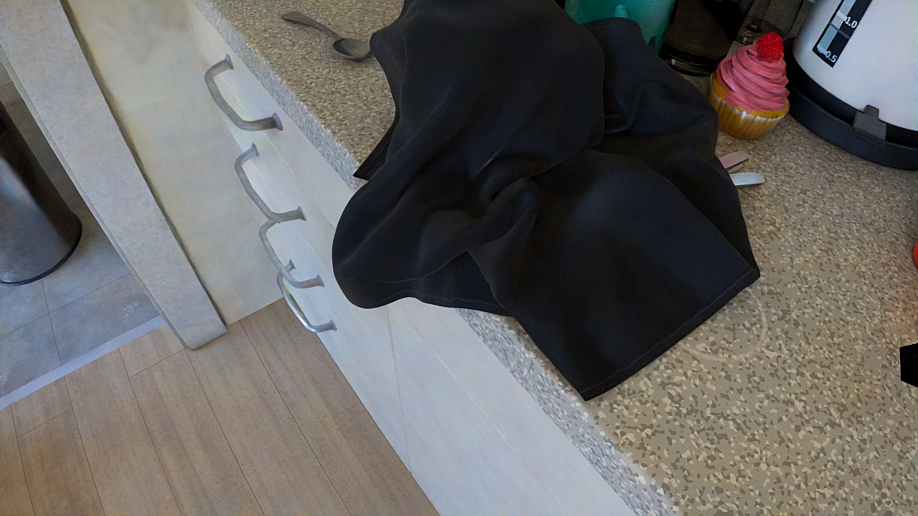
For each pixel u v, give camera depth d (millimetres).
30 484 1024
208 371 1233
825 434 244
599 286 280
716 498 224
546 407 281
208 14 541
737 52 373
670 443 241
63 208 1415
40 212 1307
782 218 341
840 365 270
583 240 299
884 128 350
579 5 367
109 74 768
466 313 314
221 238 1128
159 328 1301
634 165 312
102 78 765
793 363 270
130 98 815
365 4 513
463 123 293
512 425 396
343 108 397
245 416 1168
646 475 232
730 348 275
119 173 867
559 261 292
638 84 337
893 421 248
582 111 329
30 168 1259
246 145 815
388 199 310
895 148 371
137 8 733
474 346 385
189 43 820
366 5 511
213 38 674
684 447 240
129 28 744
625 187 308
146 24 757
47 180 1348
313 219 641
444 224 299
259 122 556
